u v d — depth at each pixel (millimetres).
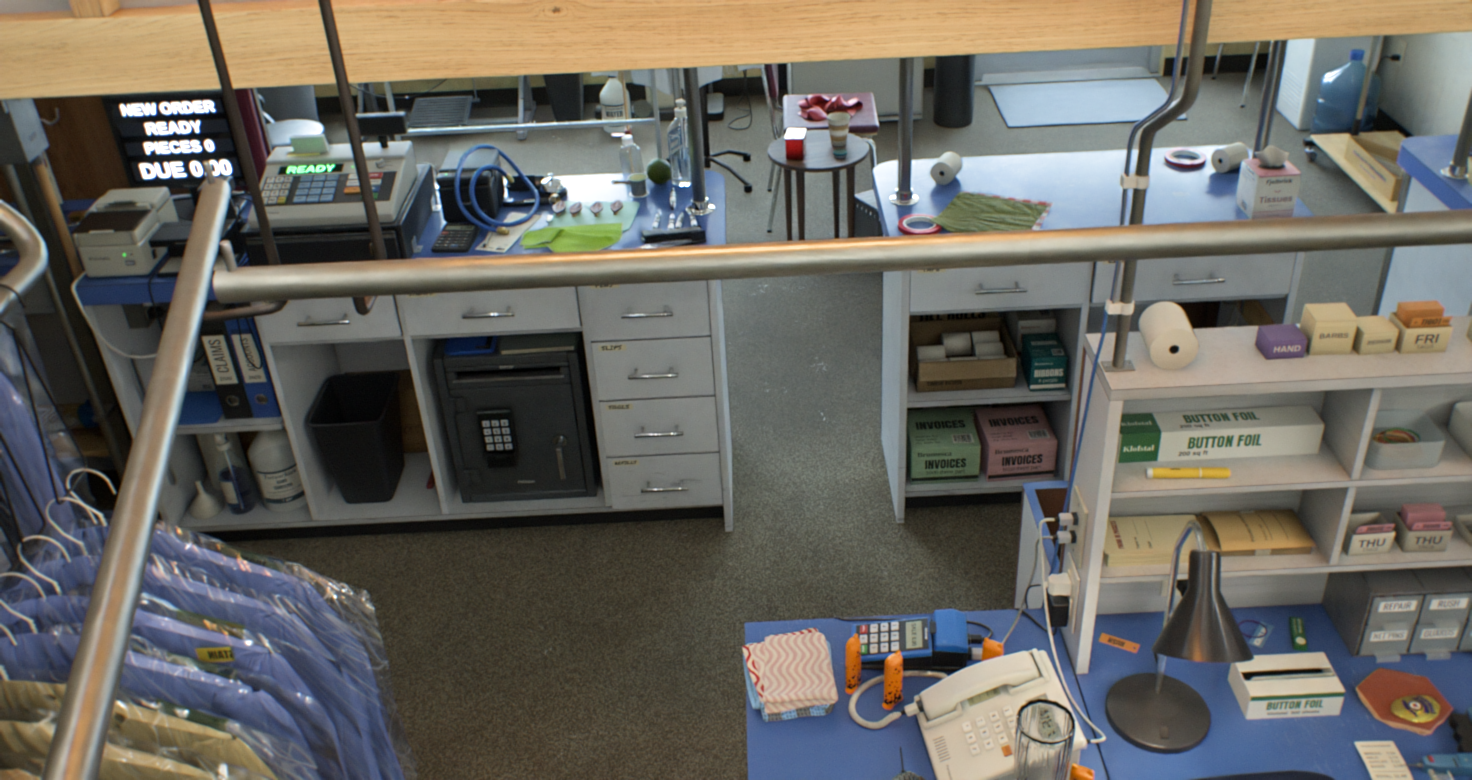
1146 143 1671
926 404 3640
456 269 958
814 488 3987
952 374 3623
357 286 959
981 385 3665
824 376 4538
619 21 1469
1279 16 1491
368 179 1006
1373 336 1849
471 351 3560
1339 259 5142
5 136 3037
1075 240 962
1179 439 1954
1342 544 2037
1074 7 1478
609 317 3422
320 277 957
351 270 959
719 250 962
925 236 967
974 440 3774
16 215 1450
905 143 3452
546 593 3619
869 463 4088
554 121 6773
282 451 3730
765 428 4276
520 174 3662
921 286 3404
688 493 3742
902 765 1954
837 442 4192
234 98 1077
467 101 6697
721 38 1483
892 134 6446
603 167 6220
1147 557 2015
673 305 3409
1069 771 1899
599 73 4877
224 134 3507
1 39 1457
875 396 4416
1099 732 1974
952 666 2107
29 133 3088
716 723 3187
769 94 5251
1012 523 3807
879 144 6340
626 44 1483
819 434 4235
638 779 3047
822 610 3519
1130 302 1798
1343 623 2142
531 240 3420
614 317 3423
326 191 3333
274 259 1154
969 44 1497
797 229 5557
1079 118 6512
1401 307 1863
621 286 3374
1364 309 4798
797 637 2160
